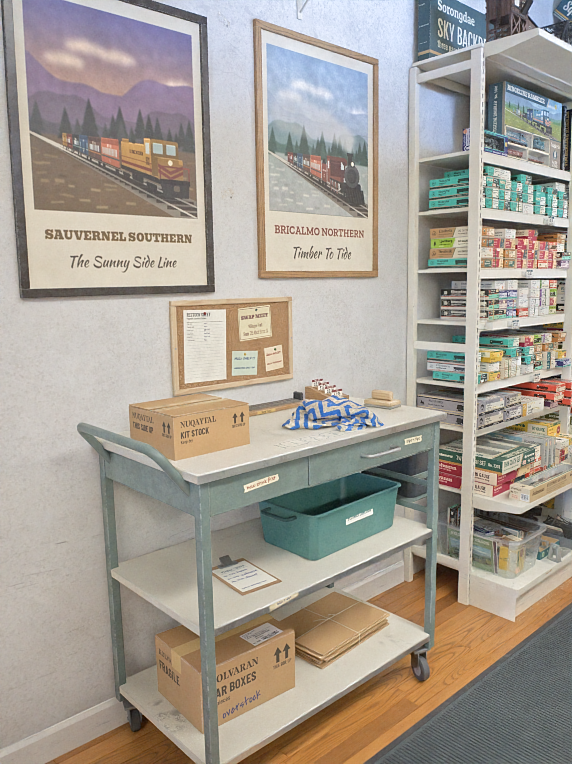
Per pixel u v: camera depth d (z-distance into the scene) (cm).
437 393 260.9
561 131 277.3
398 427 176.1
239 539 190.5
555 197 273.4
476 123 223.0
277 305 207.7
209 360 191.8
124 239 169.6
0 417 153.2
